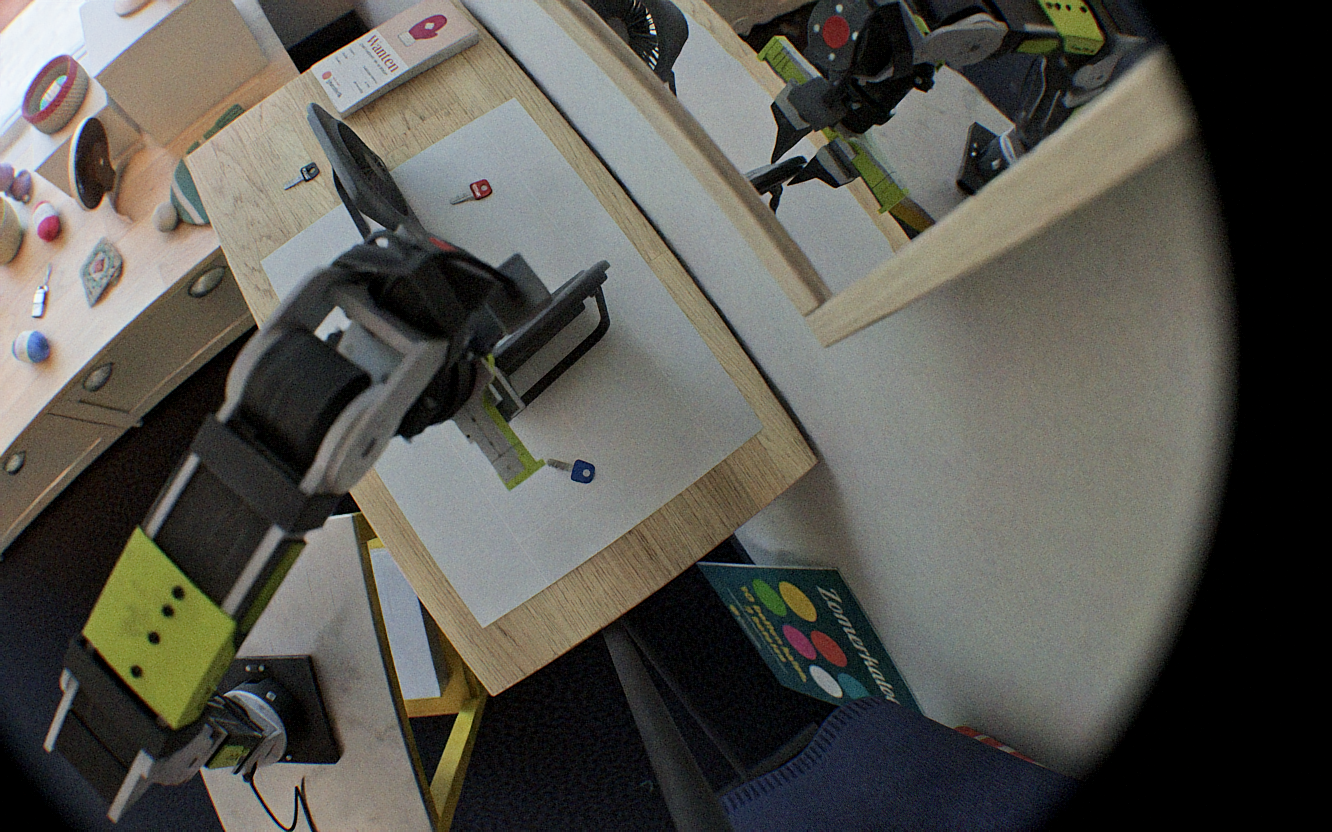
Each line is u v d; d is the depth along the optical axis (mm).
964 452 401
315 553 632
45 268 1026
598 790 1251
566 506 639
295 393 252
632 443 653
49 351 989
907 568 596
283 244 691
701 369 670
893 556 617
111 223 1047
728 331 680
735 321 680
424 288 282
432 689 1011
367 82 715
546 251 693
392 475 641
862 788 459
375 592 661
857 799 450
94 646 212
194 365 1334
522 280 373
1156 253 168
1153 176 152
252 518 244
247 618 237
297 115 728
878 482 566
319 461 251
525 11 641
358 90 712
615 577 625
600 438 653
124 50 800
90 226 1046
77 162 871
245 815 552
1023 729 459
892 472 528
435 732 1277
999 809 291
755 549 1225
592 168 716
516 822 1226
